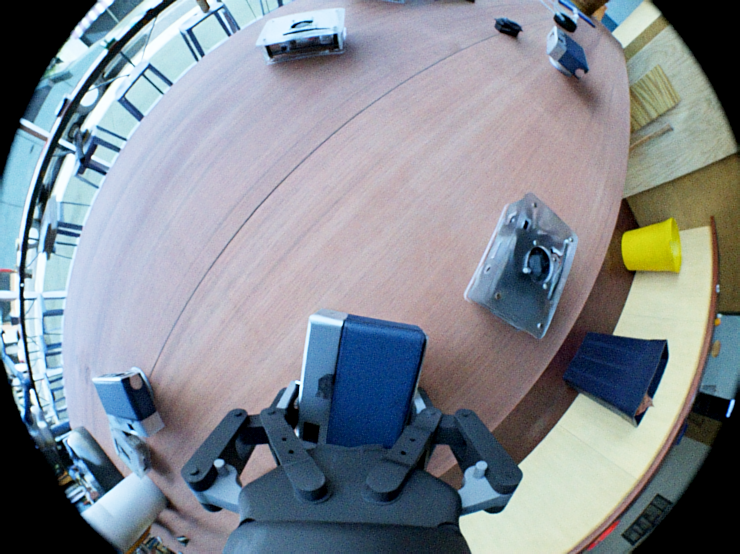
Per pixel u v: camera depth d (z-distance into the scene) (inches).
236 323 6.68
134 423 4.16
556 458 38.35
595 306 51.02
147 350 6.40
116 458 5.40
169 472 5.94
